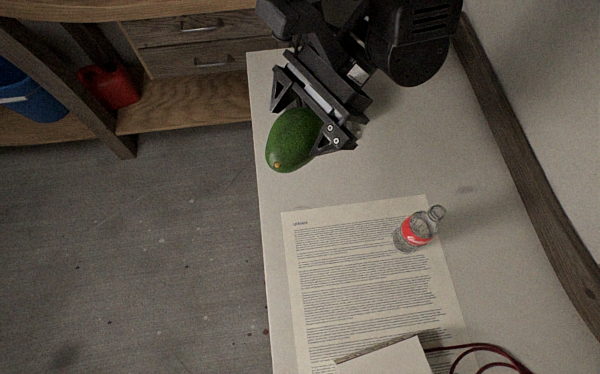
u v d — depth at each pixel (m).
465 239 0.615
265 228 0.623
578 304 0.557
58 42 1.544
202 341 1.338
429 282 0.582
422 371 0.463
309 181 0.665
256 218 1.556
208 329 1.357
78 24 1.354
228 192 1.613
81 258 1.478
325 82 0.329
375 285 0.579
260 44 1.158
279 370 0.526
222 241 1.511
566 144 0.558
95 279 1.440
